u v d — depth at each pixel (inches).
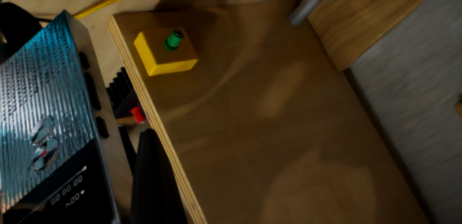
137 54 21.95
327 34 27.28
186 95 22.13
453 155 24.73
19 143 5.91
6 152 5.96
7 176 5.68
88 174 4.92
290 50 26.44
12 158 5.82
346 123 25.84
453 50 23.89
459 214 24.99
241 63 24.46
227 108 22.82
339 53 26.92
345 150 24.94
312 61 26.82
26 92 6.45
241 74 24.14
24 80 6.68
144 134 4.68
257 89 24.16
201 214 19.95
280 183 22.25
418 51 25.15
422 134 25.71
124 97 27.15
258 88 24.22
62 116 5.70
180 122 21.35
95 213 4.58
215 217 20.06
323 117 25.29
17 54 7.16
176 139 20.89
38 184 5.29
